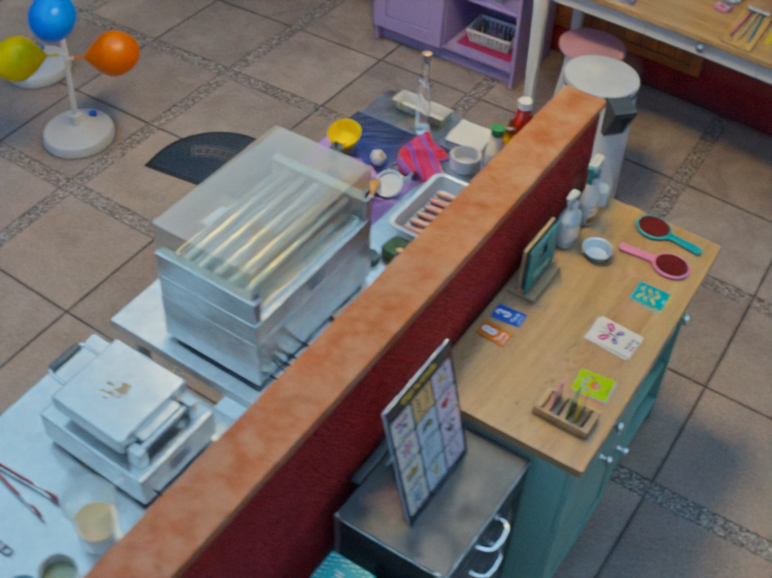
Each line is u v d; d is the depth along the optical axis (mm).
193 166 4470
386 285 2413
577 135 2880
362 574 2328
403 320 2335
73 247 4091
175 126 4687
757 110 4768
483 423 2524
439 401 2327
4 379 3589
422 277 2435
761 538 3203
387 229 2915
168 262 2394
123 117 4732
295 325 2509
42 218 4213
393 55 5164
